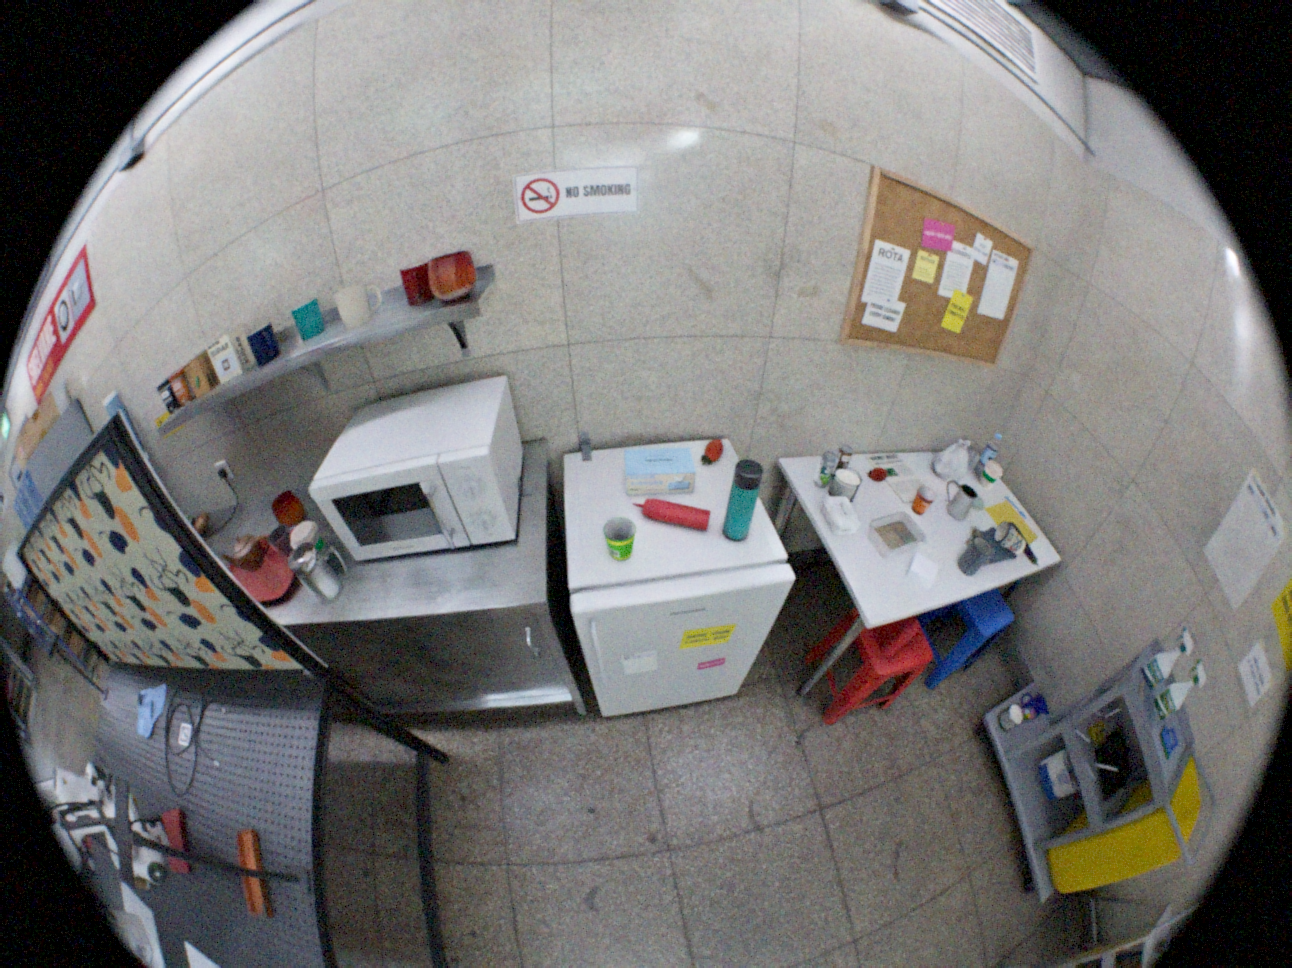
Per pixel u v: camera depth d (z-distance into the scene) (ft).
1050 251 2.573
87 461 0.559
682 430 4.336
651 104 1.874
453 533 2.847
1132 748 2.101
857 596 3.451
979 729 4.501
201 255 1.432
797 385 4.092
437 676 3.848
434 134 1.714
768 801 4.243
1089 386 3.045
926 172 2.207
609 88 1.727
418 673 3.751
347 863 3.224
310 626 2.570
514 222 2.472
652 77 1.680
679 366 3.752
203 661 2.186
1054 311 3.241
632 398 3.942
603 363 3.602
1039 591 4.530
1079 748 2.436
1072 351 3.169
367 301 2.240
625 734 4.879
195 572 1.486
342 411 3.278
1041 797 3.114
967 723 4.605
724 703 5.159
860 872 3.460
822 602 6.214
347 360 2.921
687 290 3.177
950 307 3.346
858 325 3.533
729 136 2.124
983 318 3.443
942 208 2.454
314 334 2.335
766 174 2.393
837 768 4.452
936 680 4.905
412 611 2.672
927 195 2.372
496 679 4.056
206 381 1.983
